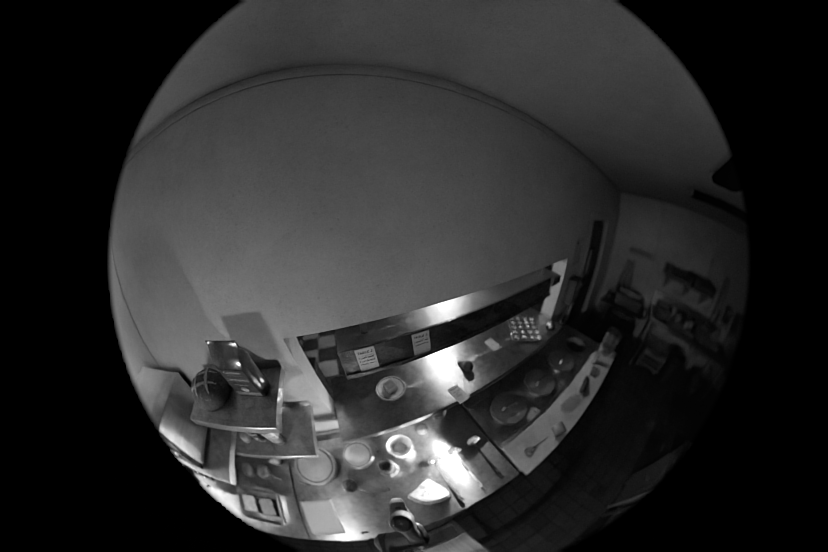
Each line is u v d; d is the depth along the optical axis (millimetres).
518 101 537
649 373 1165
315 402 598
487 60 317
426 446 722
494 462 581
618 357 1760
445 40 248
